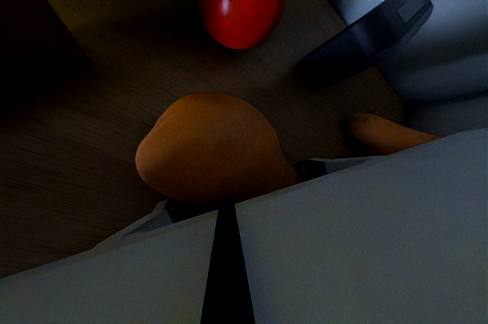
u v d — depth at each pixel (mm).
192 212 82
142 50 95
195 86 109
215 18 90
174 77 103
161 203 77
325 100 171
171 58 103
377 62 114
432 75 226
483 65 195
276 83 141
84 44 83
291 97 149
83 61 81
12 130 71
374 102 219
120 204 88
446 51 196
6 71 61
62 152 79
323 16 174
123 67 91
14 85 68
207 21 94
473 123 202
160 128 50
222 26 93
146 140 52
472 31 172
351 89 194
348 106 190
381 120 161
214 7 85
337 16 186
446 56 200
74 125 81
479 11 158
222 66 118
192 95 59
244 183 53
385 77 254
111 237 50
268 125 60
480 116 201
